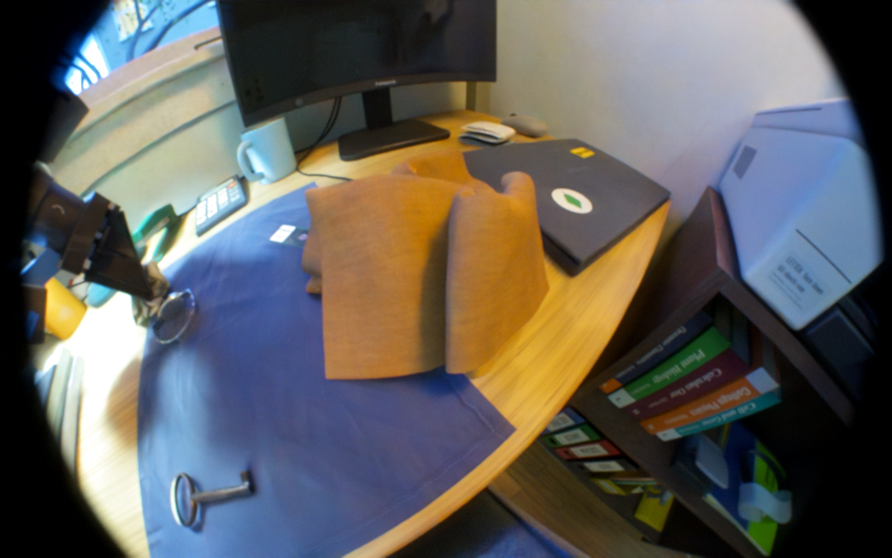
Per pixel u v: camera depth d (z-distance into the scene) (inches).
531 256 5.21
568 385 5.07
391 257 5.11
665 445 11.07
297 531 2.50
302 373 5.03
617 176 11.50
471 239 3.66
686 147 10.66
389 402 4.81
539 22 13.25
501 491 21.89
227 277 7.02
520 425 4.50
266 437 3.77
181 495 2.02
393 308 5.08
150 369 3.93
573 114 16.68
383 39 10.84
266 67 8.34
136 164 6.99
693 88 8.11
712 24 4.67
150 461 2.17
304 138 16.64
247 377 4.68
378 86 12.90
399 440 4.24
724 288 4.65
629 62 10.53
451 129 18.00
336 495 3.24
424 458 4.01
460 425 4.52
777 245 2.73
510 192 4.06
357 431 4.24
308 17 7.69
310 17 7.75
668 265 11.73
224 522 2.07
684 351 8.44
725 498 5.96
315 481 3.37
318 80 10.64
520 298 4.81
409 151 14.38
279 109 10.40
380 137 15.44
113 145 4.84
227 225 9.54
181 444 2.88
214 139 11.08
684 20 5.82
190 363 4.51
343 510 3.04
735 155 7.59
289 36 7.89
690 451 9.42
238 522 2.21
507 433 4.37
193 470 2.58
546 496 20.86
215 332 5.41
